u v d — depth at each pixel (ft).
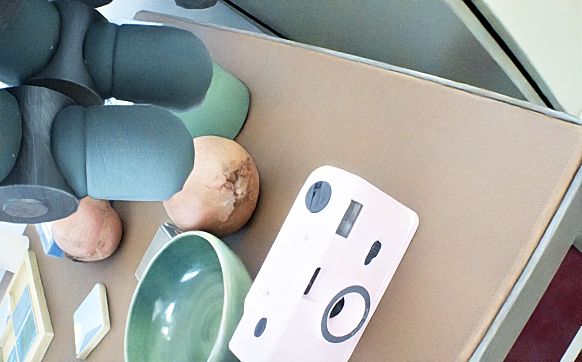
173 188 0.280
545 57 1.635
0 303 2.662
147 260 1.434
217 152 1.186
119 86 0.304
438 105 1.024
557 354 2.732
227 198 1.176
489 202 0.869
